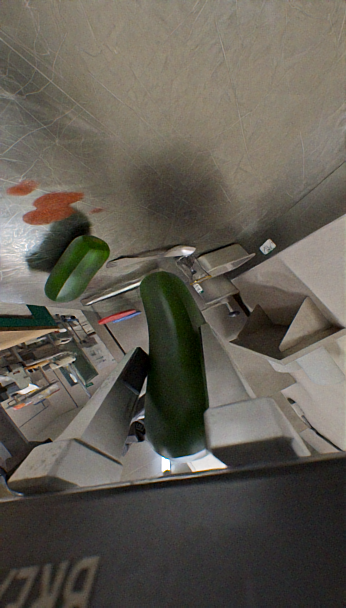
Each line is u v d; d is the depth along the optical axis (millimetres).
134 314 700
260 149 173
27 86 79
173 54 87
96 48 76
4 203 126
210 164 167
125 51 80
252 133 151
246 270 674
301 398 1046
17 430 404
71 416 4622
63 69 78
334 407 786
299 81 124
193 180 179
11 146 97
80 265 196
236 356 848
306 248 436
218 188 209
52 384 2402
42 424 4529
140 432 273
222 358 65
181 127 123
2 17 62
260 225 416
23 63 72
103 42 75
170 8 73
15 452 377
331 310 484
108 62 81
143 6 70
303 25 95
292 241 429
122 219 195
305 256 451
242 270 698
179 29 80
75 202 149
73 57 76
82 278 222
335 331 479
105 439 63
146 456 2138
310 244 421
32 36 67
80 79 83
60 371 5273
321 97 143
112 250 254
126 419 76
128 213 189
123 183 149
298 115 152
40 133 96
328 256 402
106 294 426
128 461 2180
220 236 380
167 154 139
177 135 127
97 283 364
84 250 178
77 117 96
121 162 130
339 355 563
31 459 53
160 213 212
